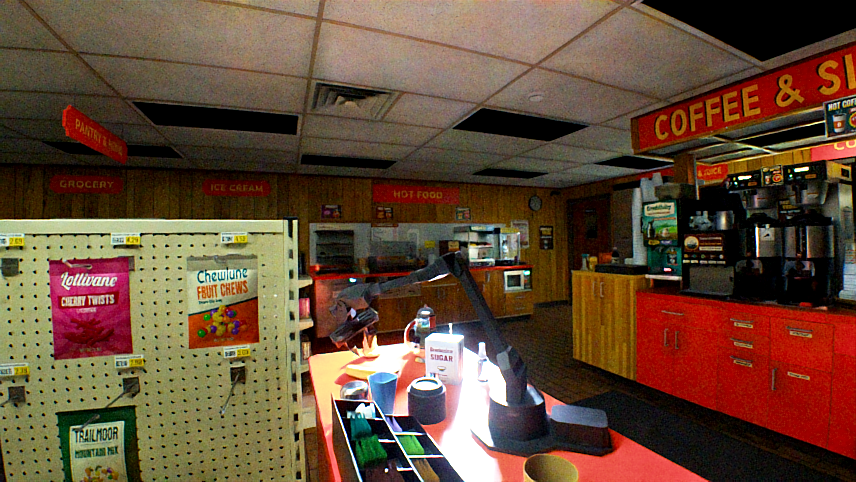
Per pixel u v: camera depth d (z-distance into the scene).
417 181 5.585
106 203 3.989
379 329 4.538
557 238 6.713
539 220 6.550
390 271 4.865
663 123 2.604
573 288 3.378
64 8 1.281
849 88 1.598
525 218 6.422
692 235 2.428
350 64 1.925
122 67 1.798
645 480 0.570
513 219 6.315
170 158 3.755
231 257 0.647
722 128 2.187
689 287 2.805
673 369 2.449
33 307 0.633
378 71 2.017
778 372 1.850
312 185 4.968
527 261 6.415
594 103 2.532
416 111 2.670
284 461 0.814
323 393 0.979
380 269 4.677
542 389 2.909
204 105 2.375
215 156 3.814
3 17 1.268
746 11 1.400
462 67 1.990
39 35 1.429
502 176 5.424
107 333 0.552
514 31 1.635
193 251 0.755
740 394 2.033
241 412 0.782
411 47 1.768
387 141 3.454
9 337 0.613
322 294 4.288
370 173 5.033
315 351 4.091
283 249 0.831
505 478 0.602
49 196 3.750
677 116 2.499
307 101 2.406
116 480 0.547
